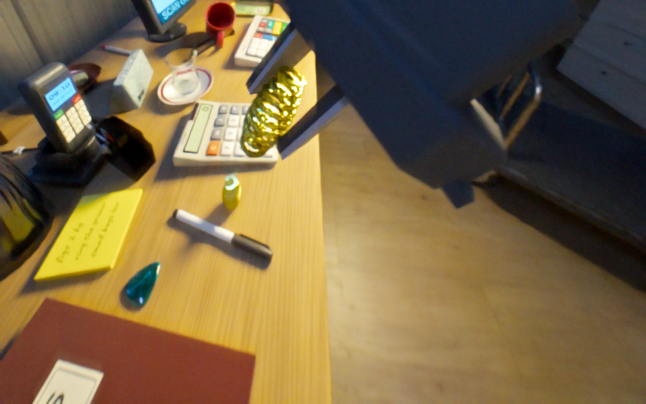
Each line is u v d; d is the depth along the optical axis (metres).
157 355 0.205
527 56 0.058
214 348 0.209
